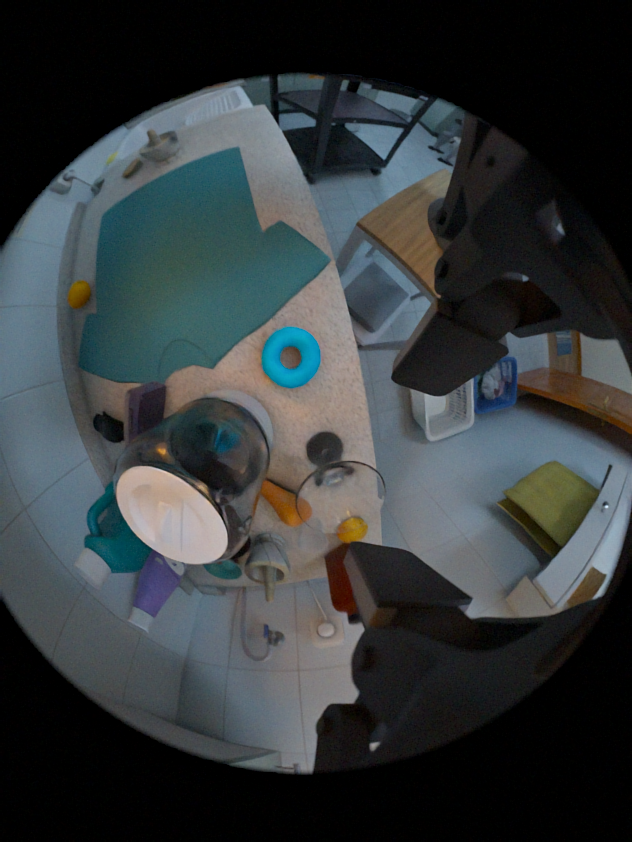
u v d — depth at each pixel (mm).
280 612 496
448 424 1250
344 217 966
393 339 1236
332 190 882
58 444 253
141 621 218
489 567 410
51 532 169
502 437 995
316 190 880
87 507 295
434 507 751
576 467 476
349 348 363
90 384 338
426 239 292
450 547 552
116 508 289
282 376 339
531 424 974
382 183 846
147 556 295
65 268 199
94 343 308
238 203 255
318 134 356
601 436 449
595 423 563
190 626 423
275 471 425
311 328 349
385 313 956
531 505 425
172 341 331
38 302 153
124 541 247
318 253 302
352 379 380
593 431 535
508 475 718
